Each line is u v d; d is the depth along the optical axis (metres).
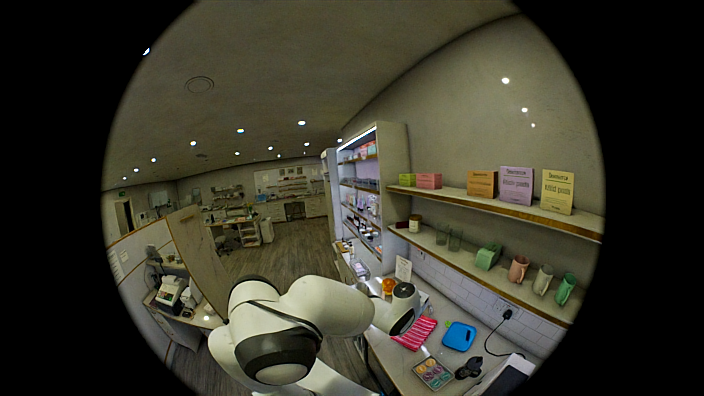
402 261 1.026
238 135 1.842
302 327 0.149
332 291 0.211
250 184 5.441
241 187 5.123
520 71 0.202
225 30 0.218
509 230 0.440
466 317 0.560
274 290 0.222
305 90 1.099
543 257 0.248
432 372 0.305
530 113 0.255
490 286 0.346
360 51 0.662
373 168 1.634
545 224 0.181
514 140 0.371
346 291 0.234
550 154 0.217
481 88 0.435
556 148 0.181
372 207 1.405
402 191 0.851
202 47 0.224
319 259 3.046
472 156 0.603
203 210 4.431
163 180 2.920
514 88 0.277
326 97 1.300
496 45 0.227
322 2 0.261
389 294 0.892
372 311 0.249
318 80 0.972
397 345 0.521
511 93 0.303
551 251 0.213
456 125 0.650
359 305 0.229
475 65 0.400
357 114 1.850
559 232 0.187
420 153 0.965
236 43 0.346
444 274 0.820
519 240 0.384
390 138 1.003
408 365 0.386
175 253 1.158
